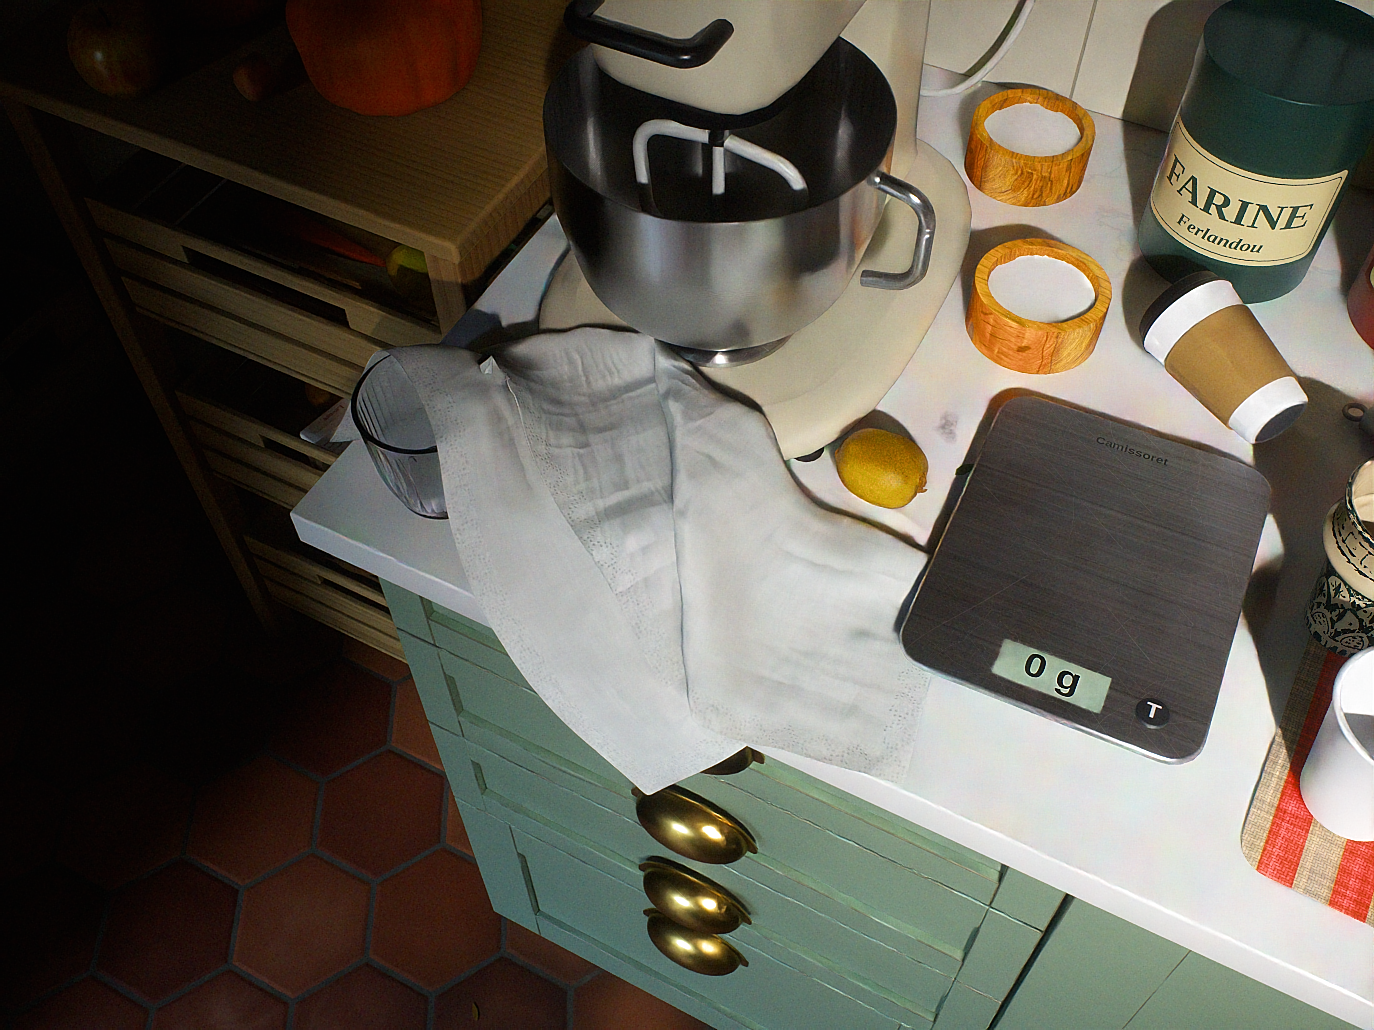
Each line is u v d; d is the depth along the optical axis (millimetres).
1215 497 792
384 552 794
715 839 935
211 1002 1519
